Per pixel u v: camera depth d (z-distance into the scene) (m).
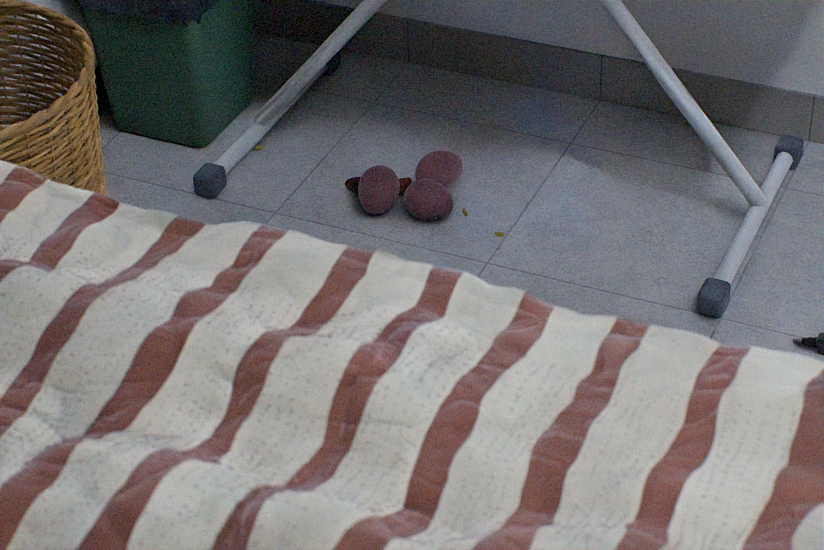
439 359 1.238
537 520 1.114
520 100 2.758
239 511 1.087
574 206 2.517
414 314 1.290
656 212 2.498
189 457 1.151
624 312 2.315
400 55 2.862
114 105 2.687
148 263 1.369
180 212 2.538
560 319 1.292
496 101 2.758
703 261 2.400
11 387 1.241
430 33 2.813
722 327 2.282
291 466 1.167
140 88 2.640
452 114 2.731
